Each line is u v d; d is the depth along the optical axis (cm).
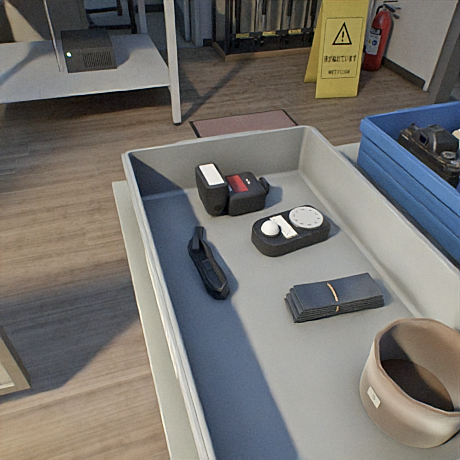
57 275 149.6
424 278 48.0
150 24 380.9
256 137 65.8
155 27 374.6
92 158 208.5
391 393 35.5
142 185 64.3
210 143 63.7
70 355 125.7
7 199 181.8
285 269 55.0
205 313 49.2
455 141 65.4
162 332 47.8
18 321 134.4
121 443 107.2
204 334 47.0
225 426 39.4
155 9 410.6
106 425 110.5
